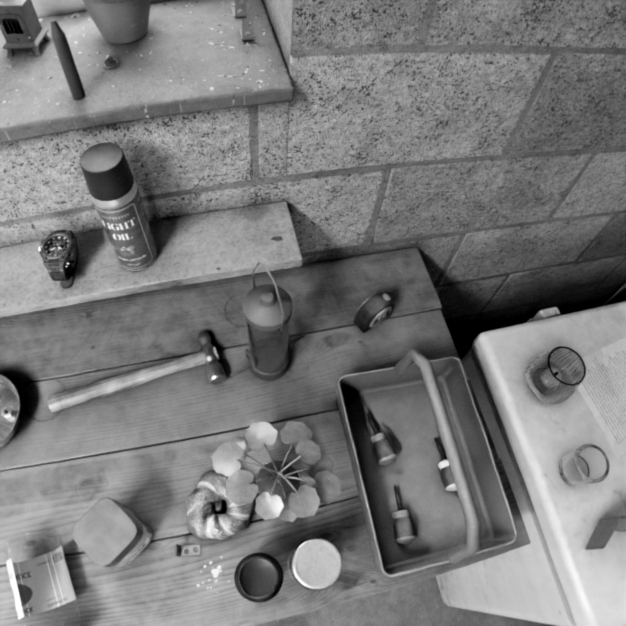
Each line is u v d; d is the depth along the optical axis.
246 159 0.716
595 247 1.256
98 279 0.715
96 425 0.798
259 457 0.795
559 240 1.173
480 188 0.911
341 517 0.756
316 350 0.898
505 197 0.956
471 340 1.666
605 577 0.751
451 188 0.892
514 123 0.770
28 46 0.585
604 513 0.807
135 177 0.690
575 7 0.585
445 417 0.650
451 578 1.322
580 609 0.738
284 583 0.701
